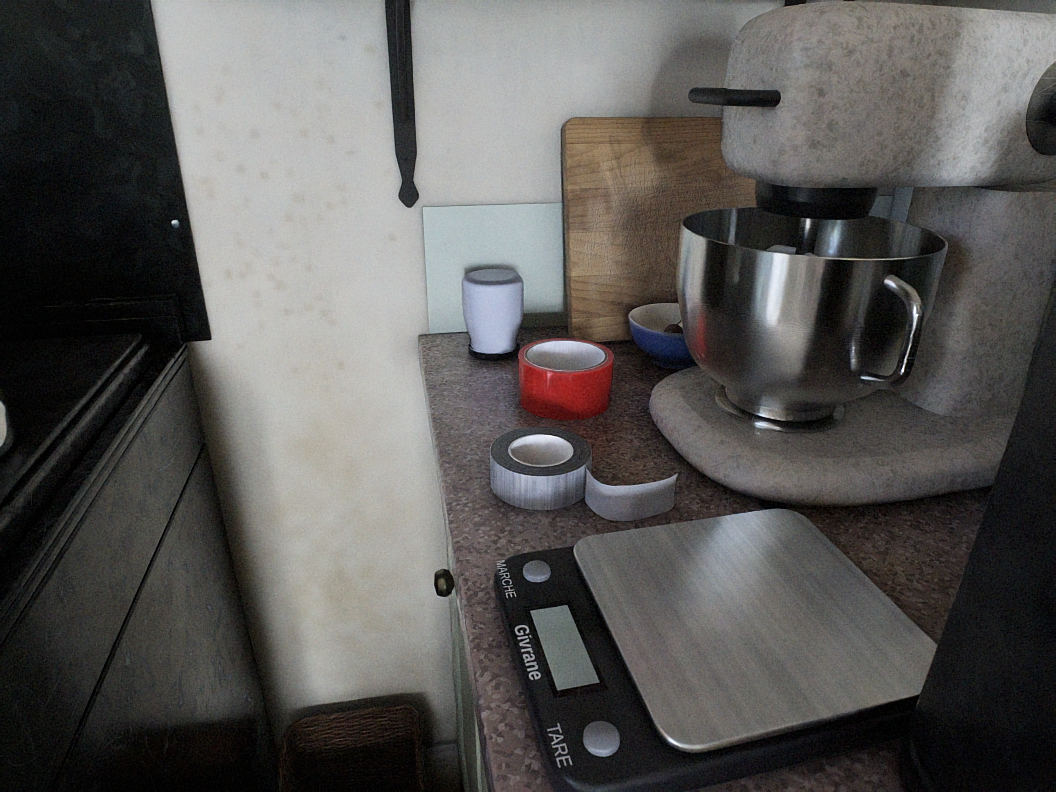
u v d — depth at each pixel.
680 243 0.557
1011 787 0.242
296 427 0.896
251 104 0.733
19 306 0.753
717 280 0.507
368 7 0.717
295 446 0.906
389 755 1.124
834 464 0.520
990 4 0.749
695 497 0.540
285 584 0.992
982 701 0.260
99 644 0.518
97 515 0.535
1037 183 0.525
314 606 1.018
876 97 0.449
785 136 0.463
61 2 0.656
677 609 0.384
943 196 0.566
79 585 0.495
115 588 0.556
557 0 0.750
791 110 0.455
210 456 0.888
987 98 0.467
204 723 0.750
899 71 0.444
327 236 0.805
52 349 0.685
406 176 0.789
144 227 0.756
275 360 0.854
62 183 0.721
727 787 0.318
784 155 0.468
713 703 0.326
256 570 0.973
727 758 0.308
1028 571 0.237
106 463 0.563
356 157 0.776
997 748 0.250
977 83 0.460
